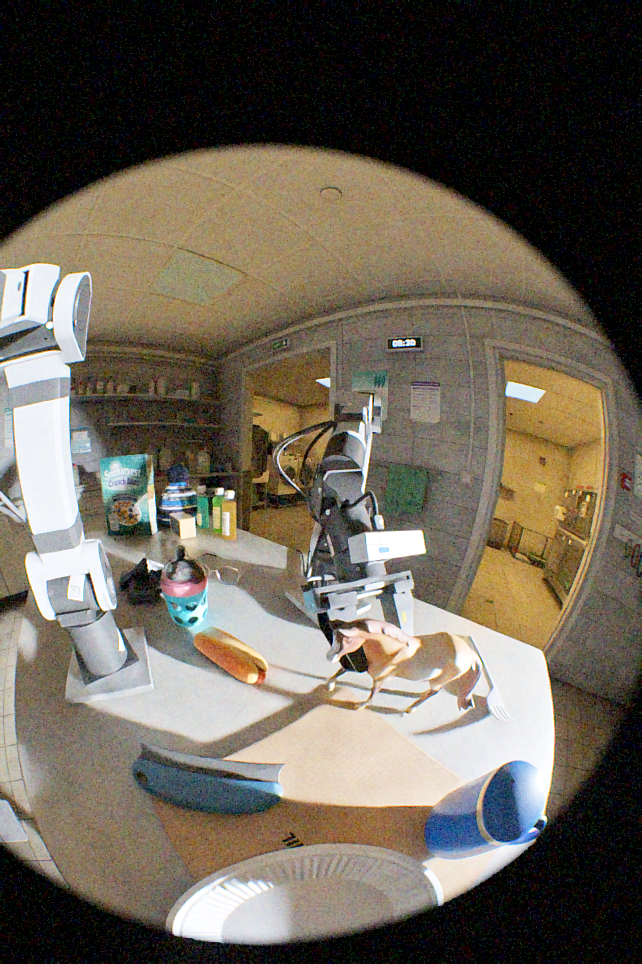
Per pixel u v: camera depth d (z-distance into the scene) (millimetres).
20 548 1269
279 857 67
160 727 200
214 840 86
